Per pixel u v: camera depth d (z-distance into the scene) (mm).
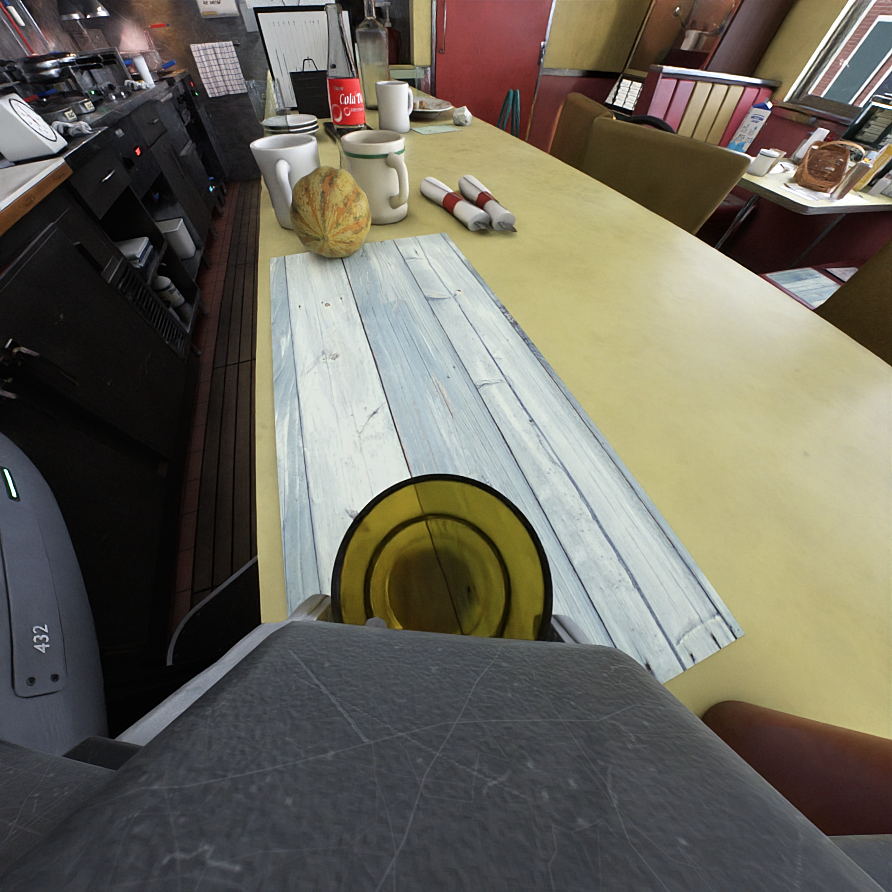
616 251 399
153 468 1010
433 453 217
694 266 385
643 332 301
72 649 158
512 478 207
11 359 603
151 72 1861
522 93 2182
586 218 459
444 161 608
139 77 1847
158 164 1596
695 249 414
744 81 1541
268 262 364
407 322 299
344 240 327
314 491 199
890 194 1320
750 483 209
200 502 1145
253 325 1746
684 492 204
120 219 1311
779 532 189
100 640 644
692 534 188
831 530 189
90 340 836
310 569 172
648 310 323
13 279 644
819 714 136
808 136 1483
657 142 711
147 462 989
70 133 965
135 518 842
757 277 378
